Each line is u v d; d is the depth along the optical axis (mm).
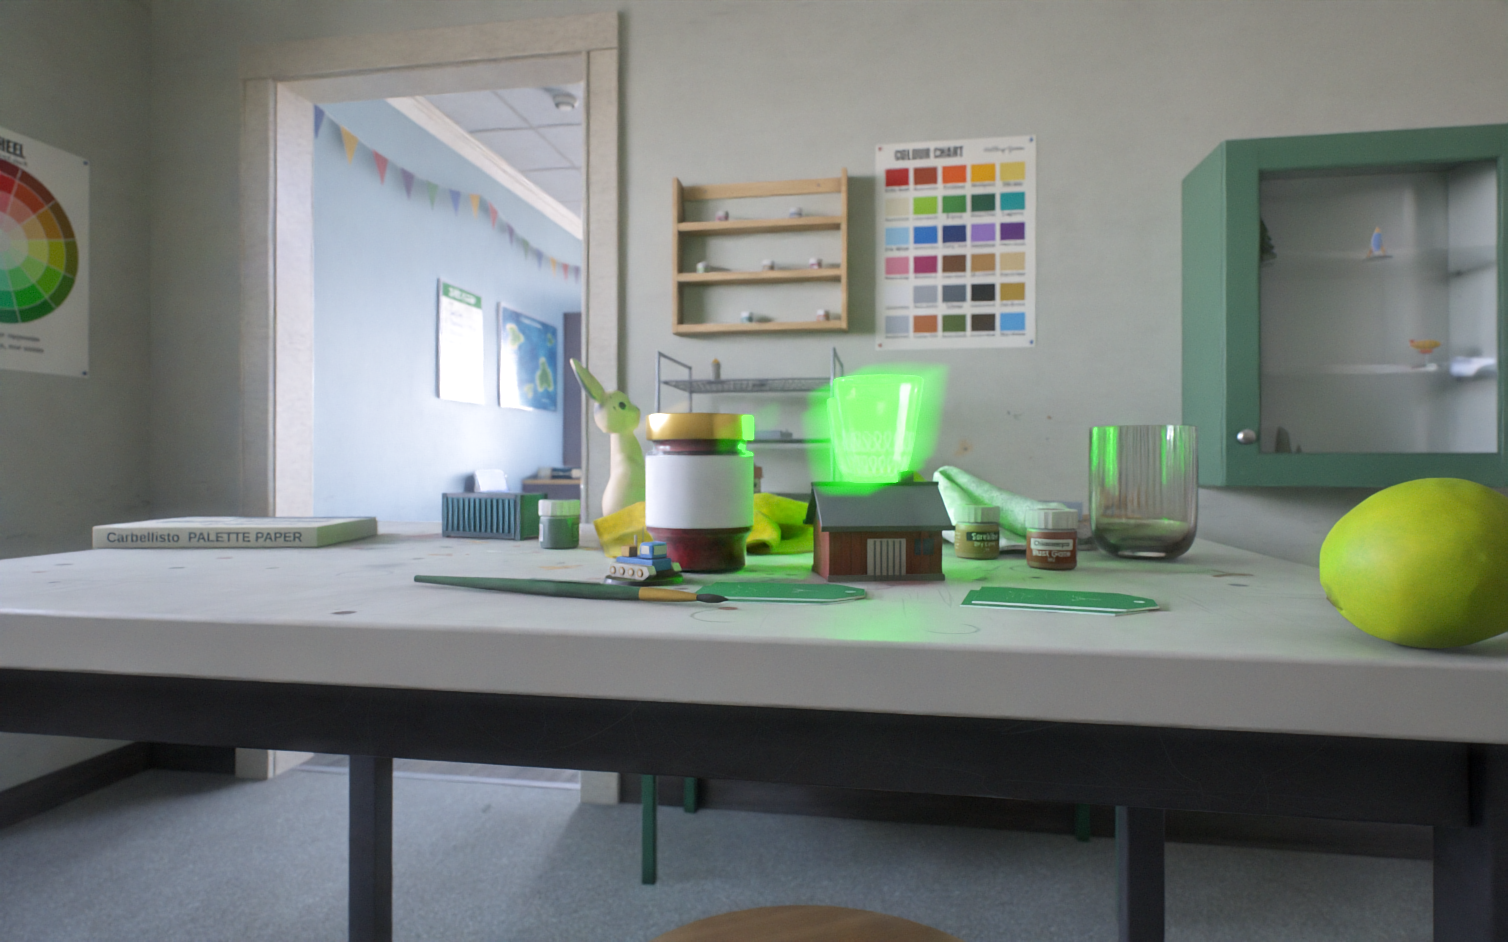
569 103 4034
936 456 2242
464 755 407
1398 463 1804
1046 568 564
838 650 342
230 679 391
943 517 517
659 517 545
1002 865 2008
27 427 2273
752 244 2328
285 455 2615
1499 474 1771
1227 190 1862
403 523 989
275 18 2580
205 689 431
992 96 2221
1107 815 2163
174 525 713
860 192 2278
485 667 368
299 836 2160
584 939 1695
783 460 2311
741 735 384
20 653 409
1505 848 326
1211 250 1939
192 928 1734
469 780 2534
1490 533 299
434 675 372
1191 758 352
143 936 1705
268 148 2555
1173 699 321
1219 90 2127
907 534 513
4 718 452
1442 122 2043
